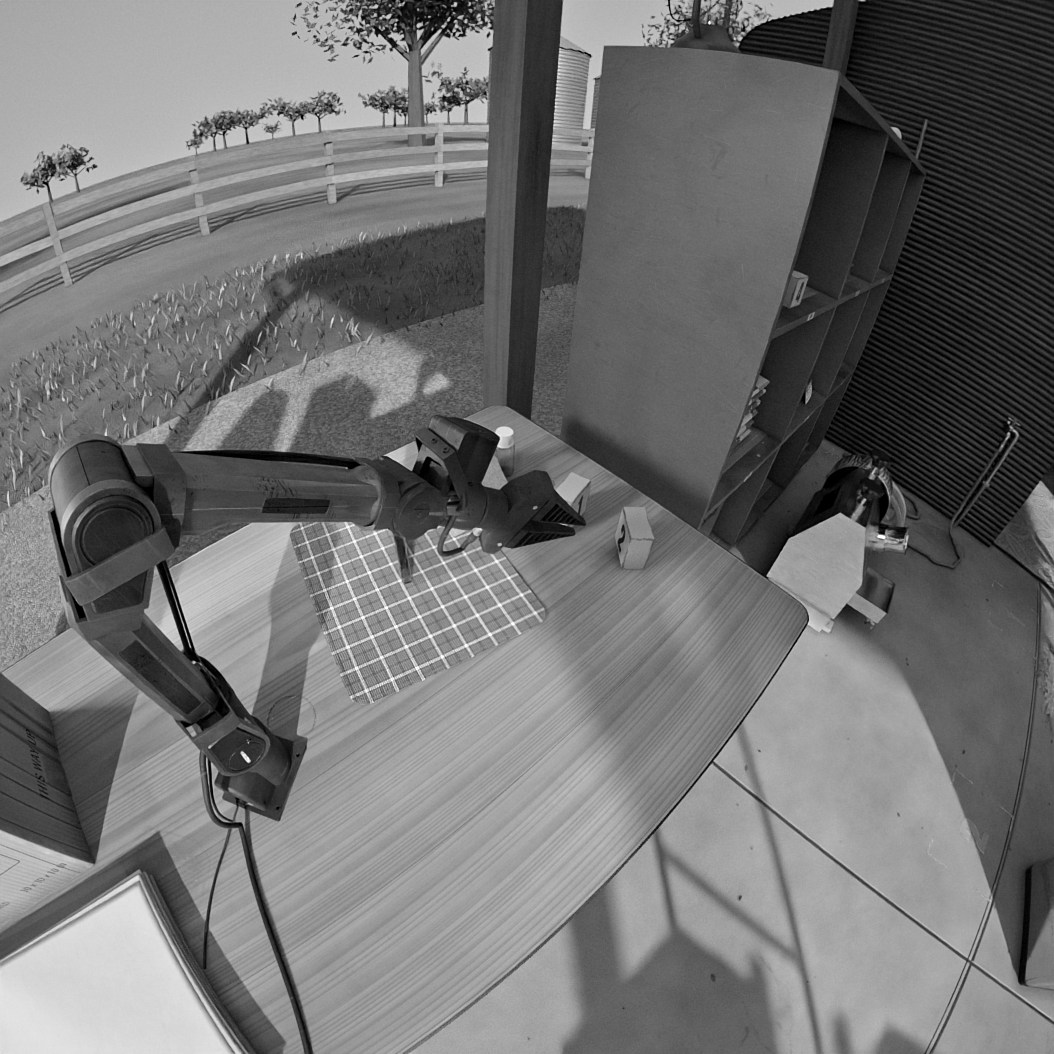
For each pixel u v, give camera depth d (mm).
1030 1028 487
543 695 603
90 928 291
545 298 3561
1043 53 714
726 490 1165
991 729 1234
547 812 497
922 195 1471
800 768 1208
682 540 809
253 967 334
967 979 664
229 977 319
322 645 628
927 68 1108
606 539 801
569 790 516
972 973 672
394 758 530
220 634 621
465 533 787
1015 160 1064
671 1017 751
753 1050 665
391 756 531
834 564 1405
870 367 2084
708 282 803
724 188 683
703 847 1062
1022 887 810
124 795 435
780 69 496
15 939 259
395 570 725
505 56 655
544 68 673
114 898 325
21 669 515
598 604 708
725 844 1064
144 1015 245
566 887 437
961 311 1597
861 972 764
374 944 377
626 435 1147
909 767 1176
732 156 639
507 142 769
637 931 913
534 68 662
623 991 805
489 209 894
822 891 945
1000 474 1751
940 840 990
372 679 597
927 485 2099
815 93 485
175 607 370
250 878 399
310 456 405
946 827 1016
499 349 1095
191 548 1654
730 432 929
